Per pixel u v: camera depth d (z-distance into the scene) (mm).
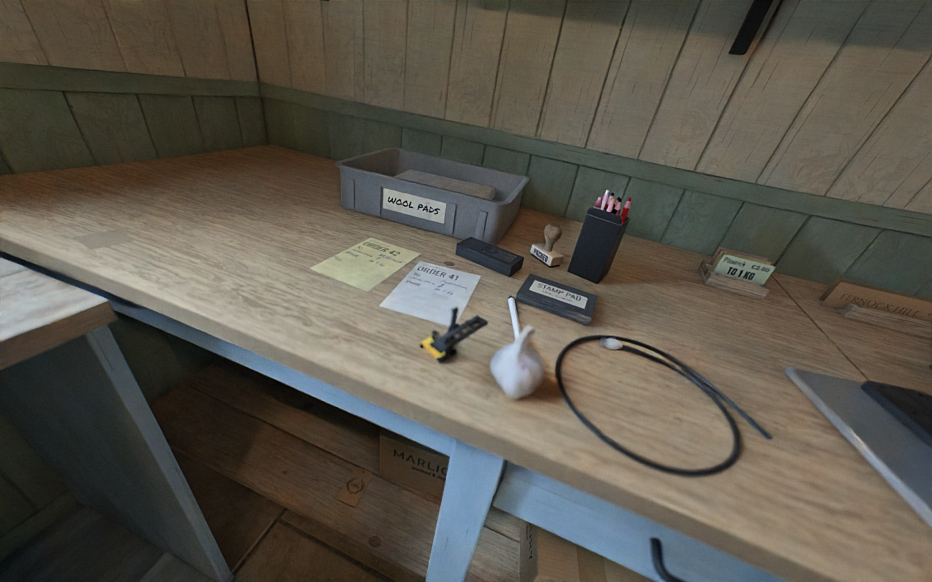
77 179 672
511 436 330
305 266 529
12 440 774
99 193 636
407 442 806
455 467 409
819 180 701
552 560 647
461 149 913
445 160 865
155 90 801
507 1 737
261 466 876
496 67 799
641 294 609
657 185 798
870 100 632
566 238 781
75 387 523
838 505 321
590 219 582
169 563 843
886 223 694
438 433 421
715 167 746
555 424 349
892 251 717
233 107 978
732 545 291
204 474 1071
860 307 634
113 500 791
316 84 966
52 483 866
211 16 867
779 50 638
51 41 655
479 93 837
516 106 822
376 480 888
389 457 850
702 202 784
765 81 662
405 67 871
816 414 417
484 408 353
